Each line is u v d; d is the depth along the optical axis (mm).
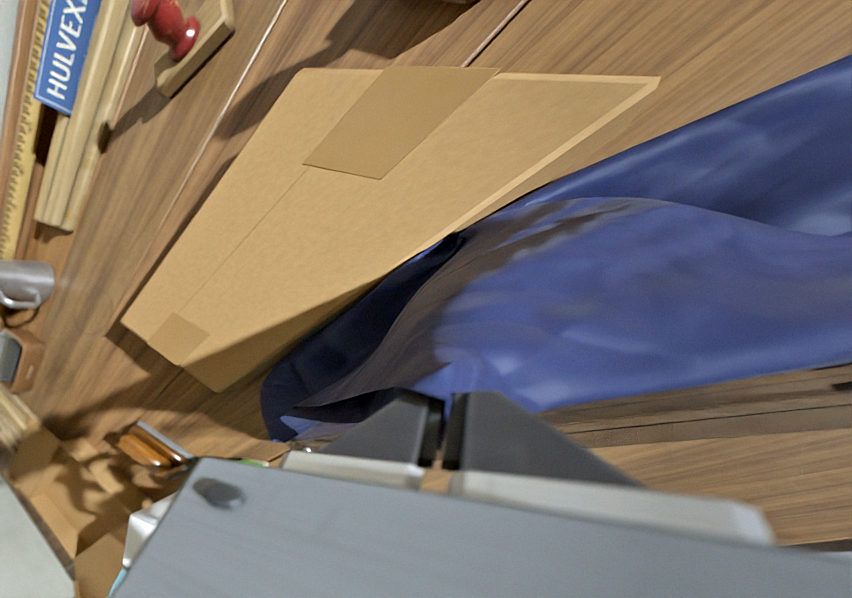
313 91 166
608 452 145
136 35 265
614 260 81
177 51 226
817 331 60
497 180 129
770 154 106
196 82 244
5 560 1192
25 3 288
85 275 400
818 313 61
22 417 619
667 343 65
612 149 128
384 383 82
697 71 113
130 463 422
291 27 194
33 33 302
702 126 109
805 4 100
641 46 119
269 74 208
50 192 378
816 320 61
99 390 436
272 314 208
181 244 246
